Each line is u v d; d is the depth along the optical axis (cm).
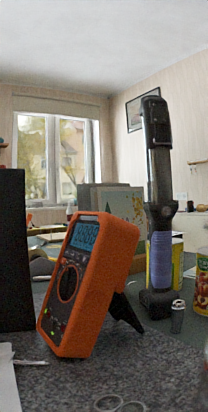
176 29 183.5
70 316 23.1
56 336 24.3
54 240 110.4
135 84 312.4
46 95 309.8
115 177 362.6
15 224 30.2
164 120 33.1
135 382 18.3
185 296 40.3
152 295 33.5
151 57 245.1
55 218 318.4
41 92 311.3
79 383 18.6
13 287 29.5
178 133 255.9
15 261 29.9
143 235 64.1
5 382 16.9
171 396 15.1
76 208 329.9
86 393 16.9
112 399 15.8
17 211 30.4
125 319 30.6
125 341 27.2
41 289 48.6
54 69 269.8
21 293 29.9
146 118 34.1
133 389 17.1
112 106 362.2
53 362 22.4
